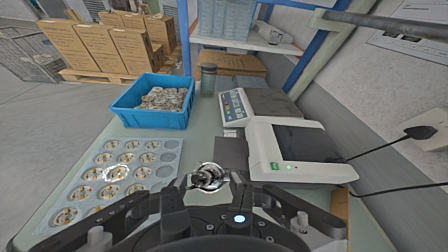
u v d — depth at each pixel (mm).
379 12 431
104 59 1750
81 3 3196
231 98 618
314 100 669
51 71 1760
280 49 687
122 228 82
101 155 391
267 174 264
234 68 1088
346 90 518
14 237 257
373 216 414
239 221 63
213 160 353
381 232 369
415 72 348
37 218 281
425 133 291
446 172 295
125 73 1929
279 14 1072
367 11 443
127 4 4194
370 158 430
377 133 417
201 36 664
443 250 292
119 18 2233
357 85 481
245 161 360
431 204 311
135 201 92
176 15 3650
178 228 58
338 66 556
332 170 280
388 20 282
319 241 66
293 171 266
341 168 286
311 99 688
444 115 282
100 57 1726
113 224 77
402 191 357
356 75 486
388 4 410
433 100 318
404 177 355
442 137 283
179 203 82
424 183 323
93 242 64
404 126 338
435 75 317
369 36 454
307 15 756
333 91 571
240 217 65
